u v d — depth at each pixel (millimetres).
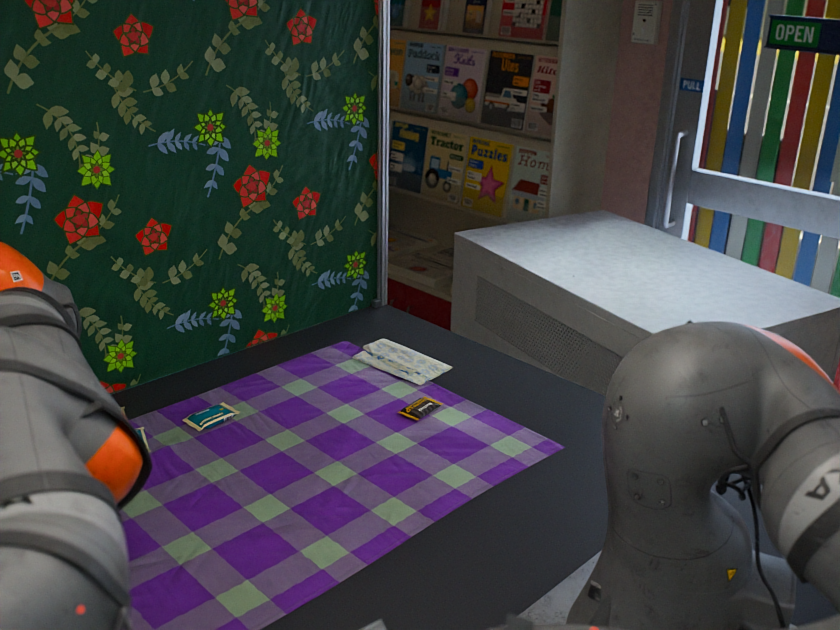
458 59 3267
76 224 1515
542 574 1205
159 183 1609
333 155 1896
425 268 3412
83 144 1480
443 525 1306
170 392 1685
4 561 535
